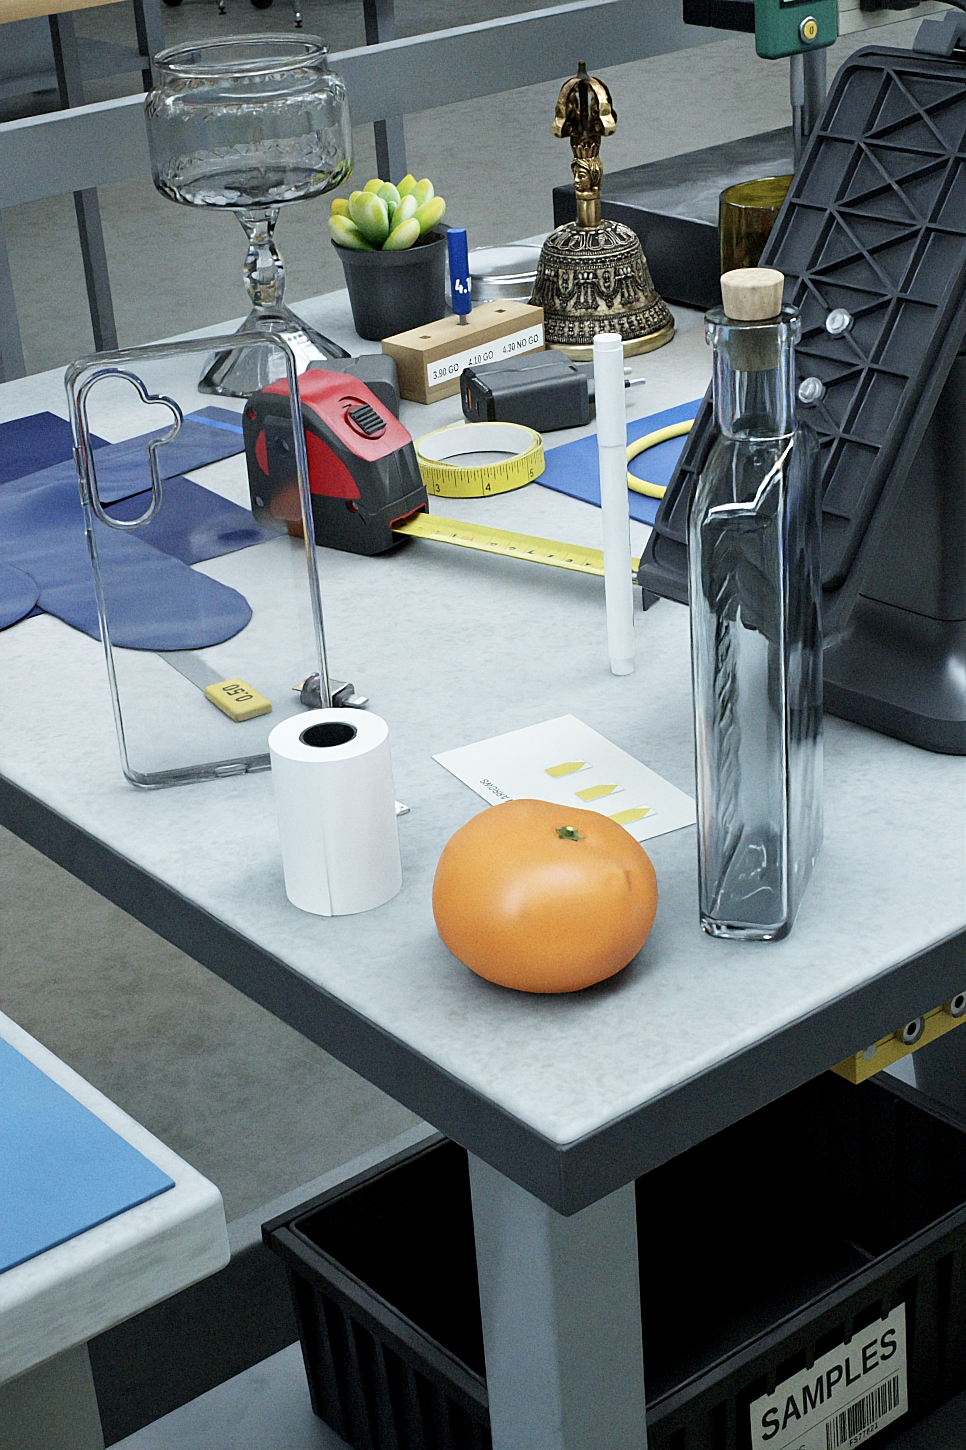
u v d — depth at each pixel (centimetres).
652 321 132.2
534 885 72.2
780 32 138.1
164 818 86.7
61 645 101.3
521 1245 77.7
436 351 125.8
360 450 105.6
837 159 84.0
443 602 102.7
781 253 84.6
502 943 72.4
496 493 114.1
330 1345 149.5
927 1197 159.8
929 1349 150.3
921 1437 151.3
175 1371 178.1
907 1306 147.0
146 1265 66.1
